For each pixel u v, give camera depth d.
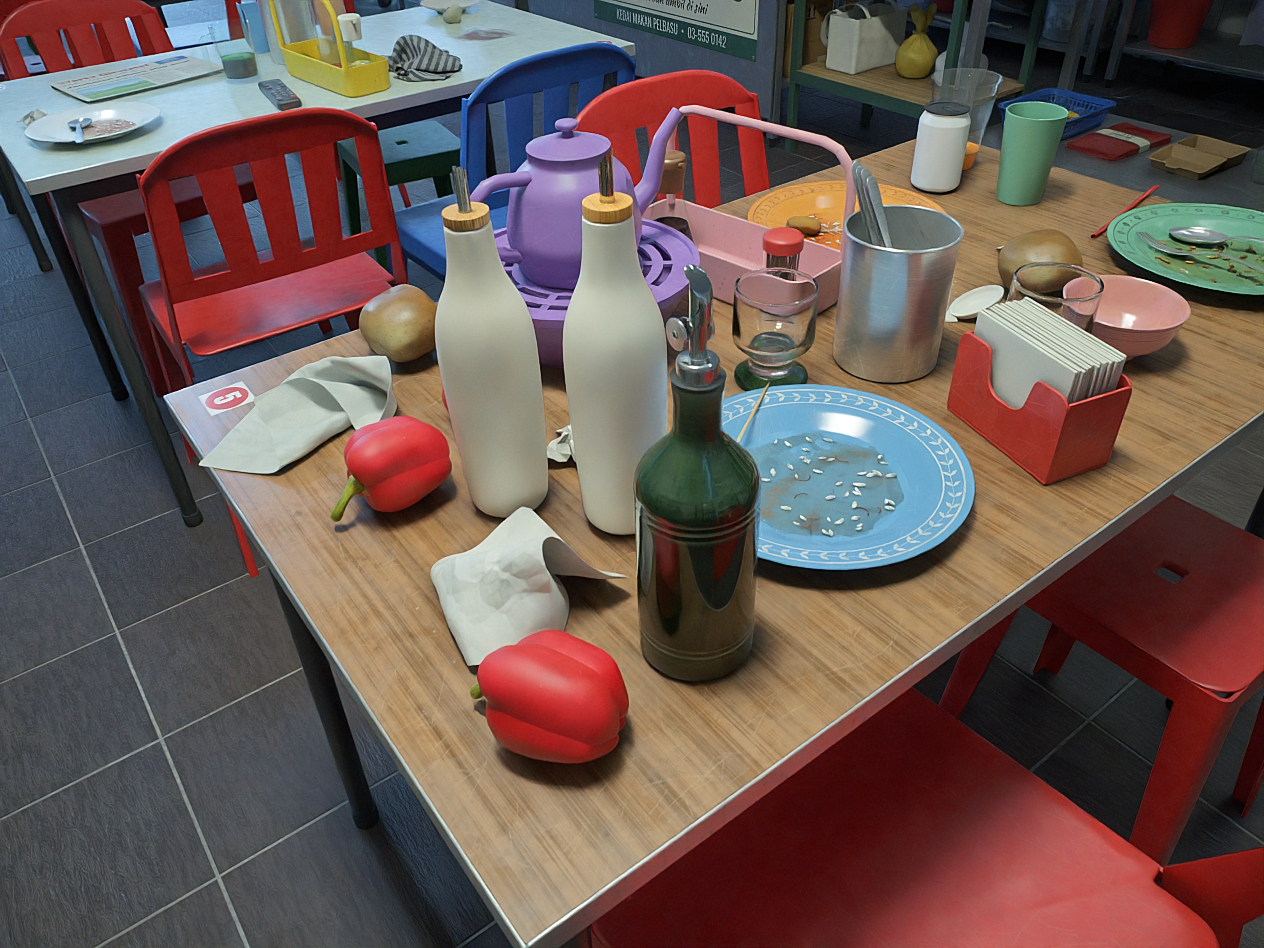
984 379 0.816
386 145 2.465
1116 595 1.090
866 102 3.221
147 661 1.664
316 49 1.928
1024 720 1.495
